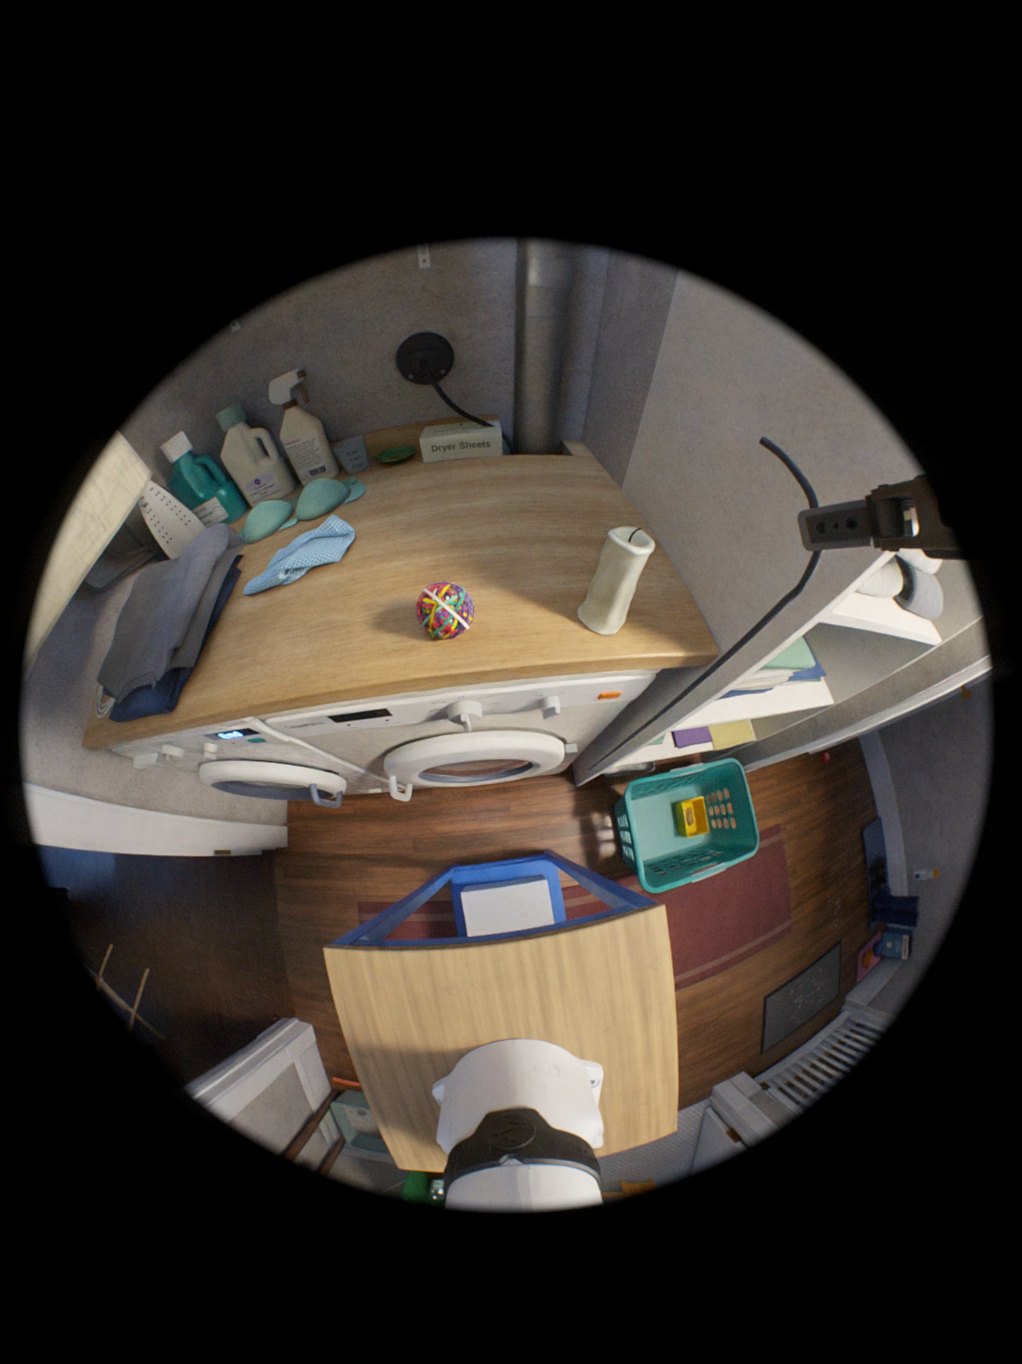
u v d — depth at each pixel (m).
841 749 1.182
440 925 0.950
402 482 0.452
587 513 0.404
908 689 0.299
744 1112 0.362
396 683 0.300
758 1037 0.665
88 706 0.281
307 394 0.296
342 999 0.209
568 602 0.330
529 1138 0.084
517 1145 0.078
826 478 0.110
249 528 0.388
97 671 0.304
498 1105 0.121
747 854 0.785
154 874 0.896
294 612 0.333
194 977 0.723
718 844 0.967
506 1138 0.085
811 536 0.082
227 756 0.488
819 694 0.521
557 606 0.328
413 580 0.345
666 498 0.336
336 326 0.204
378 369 0.322
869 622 0.176
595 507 0.412
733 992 0.790
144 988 0.589
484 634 0.313
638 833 1.072
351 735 0.468
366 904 0.966
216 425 0.282
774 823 1.060
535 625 0.317
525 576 0.345
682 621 0.326
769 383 0.103
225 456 0.317
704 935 0.906
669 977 0.220
